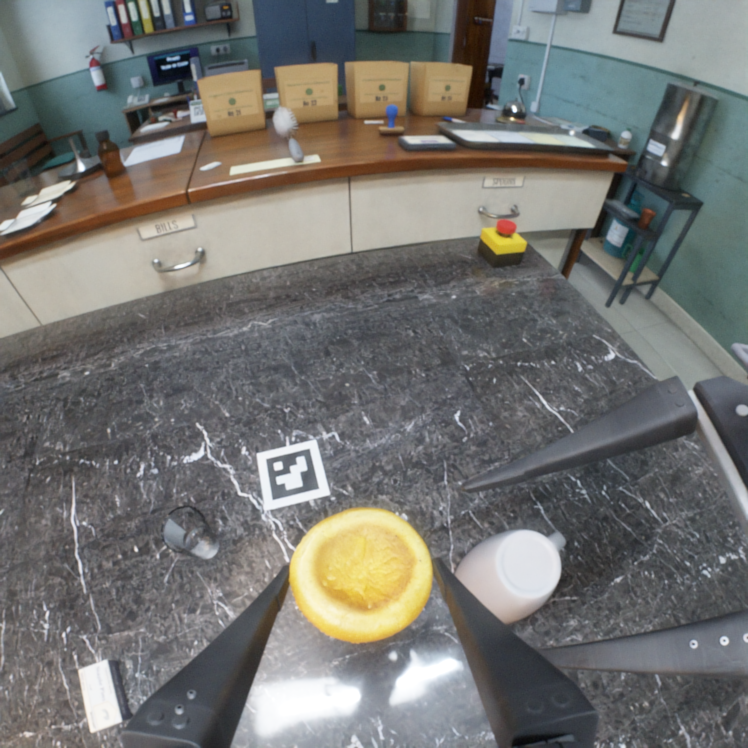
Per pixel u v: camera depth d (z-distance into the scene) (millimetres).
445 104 933
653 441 150
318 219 727
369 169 656
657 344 1666
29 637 268
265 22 2419
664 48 1275
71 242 570
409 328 577
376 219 767
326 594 162
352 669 286
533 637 301
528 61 2178
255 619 128
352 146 711
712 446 127
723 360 1522
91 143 2934
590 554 351
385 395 492
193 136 855
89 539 347
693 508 376
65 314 669
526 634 303
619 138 1759
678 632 94
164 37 2496
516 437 450
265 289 642
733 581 312
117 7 2025
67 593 305
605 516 378
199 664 97
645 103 1511
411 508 392
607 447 154
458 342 558
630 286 1757
